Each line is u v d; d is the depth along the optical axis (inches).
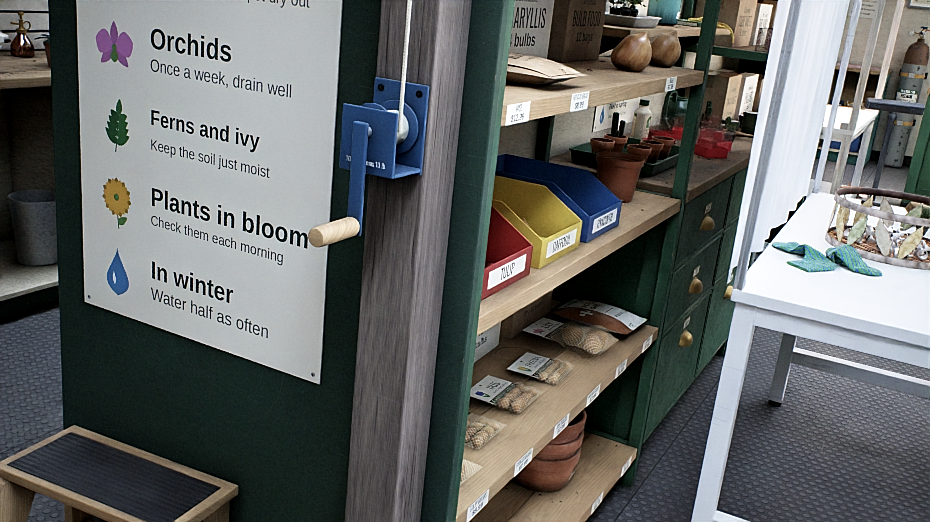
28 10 145.55
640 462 110.78
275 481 64.71
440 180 50.75
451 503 58.24
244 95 58.07
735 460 113.71
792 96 86.74
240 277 61.73
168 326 66.14
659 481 106.95
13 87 120.07
